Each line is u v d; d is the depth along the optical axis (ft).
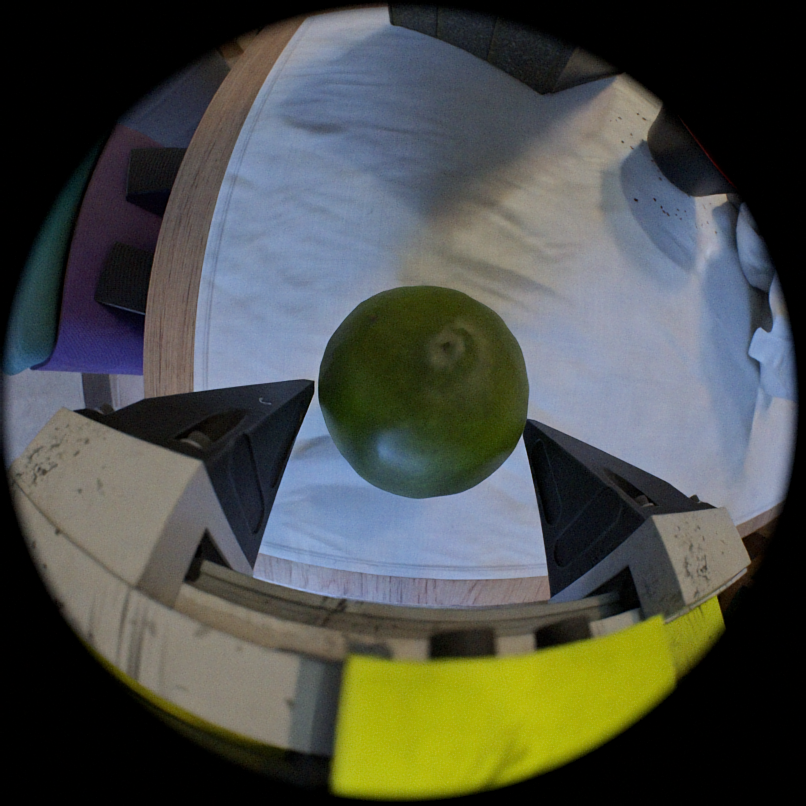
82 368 0.478
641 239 0.400
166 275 0.465
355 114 0.396
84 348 0.424
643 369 0.439
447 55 0.349
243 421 0.180
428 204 0.424
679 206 0.369
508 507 0.489
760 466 0.437
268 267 0.452
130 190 0.402
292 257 0.448
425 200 0.423
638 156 0.360
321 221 0.437
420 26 0.296
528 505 0.487
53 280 0.268
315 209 0.433
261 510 0.210
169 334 0.483
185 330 0.480
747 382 0.412
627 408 0.451
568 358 0.447
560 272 0.427
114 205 0.381
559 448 0.257
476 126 0.390
